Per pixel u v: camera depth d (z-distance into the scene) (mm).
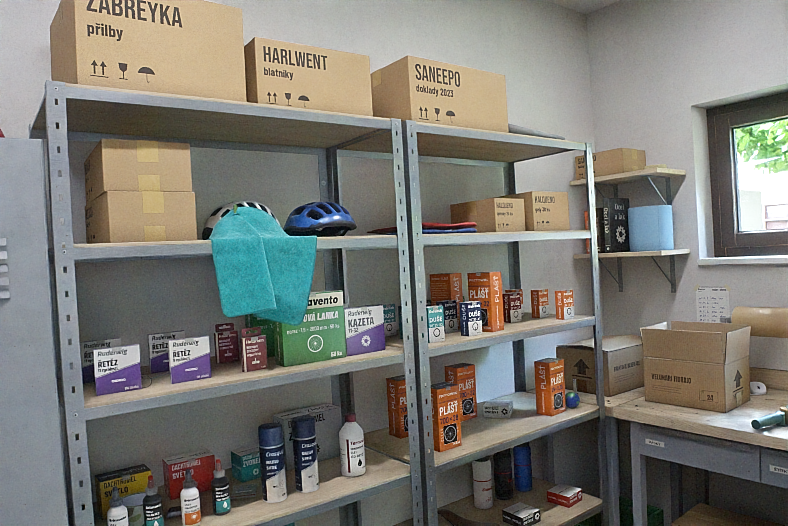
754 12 2381
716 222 2700
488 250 2558
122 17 1317
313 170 2052
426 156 2352
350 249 2129
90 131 1608
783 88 2384
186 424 1770
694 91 2609
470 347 1884
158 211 1371
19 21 1524
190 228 1416
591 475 2970
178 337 1610
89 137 1621
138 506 1431
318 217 1721
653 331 2292
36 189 1088
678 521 2335
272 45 1571
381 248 2211
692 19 2593
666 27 2693
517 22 2709
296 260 1522
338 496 1583
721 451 1995
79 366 1210
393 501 2225
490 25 2600
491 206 2038
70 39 1300
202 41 1435
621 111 2908
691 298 2676
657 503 2856
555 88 2863
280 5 1988
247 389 1435
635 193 2874
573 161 2933
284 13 1997
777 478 1851
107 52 1296
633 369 2544
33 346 1079
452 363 2419
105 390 1316
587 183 2316
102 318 1637
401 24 2299
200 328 1804
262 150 1933
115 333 1657
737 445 1929
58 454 1098
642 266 2865
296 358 1581
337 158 2109
